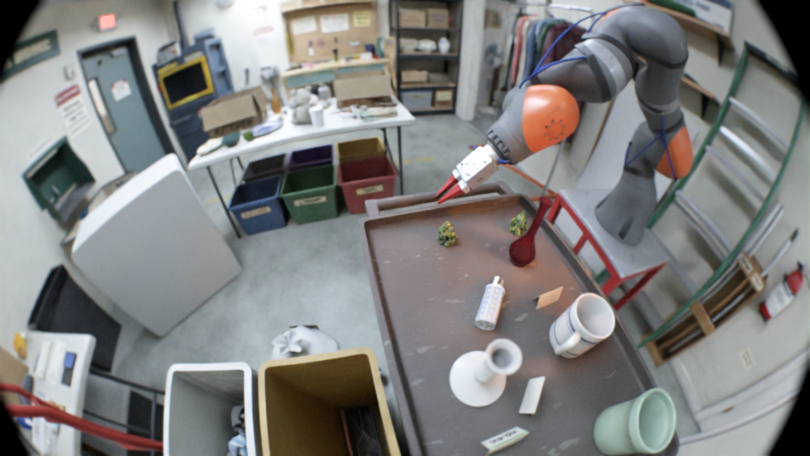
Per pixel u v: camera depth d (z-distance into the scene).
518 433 0.258
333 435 0.729
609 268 0.659
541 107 0.389
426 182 2.239
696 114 0.603
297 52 2.723
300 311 1.367
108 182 1.216
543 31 1.056
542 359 0.353
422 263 0.507
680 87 0.639
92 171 1.071
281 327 1.289
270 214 1.719
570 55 0.354
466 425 0.293
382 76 1.535
